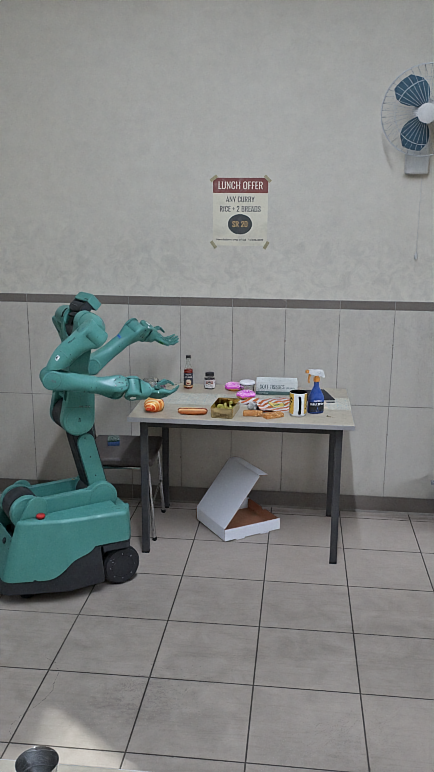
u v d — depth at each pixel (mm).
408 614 3325
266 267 4128
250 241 4101
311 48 3833
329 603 3409
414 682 2861
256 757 2472
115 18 3902
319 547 3954
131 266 4211
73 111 4040
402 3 3738
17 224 4225
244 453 4409
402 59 3799
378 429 4283
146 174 4078
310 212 4031
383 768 2431
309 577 3640
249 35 3850
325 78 3860
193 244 4142
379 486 4366
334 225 4033
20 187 4172
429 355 4147
